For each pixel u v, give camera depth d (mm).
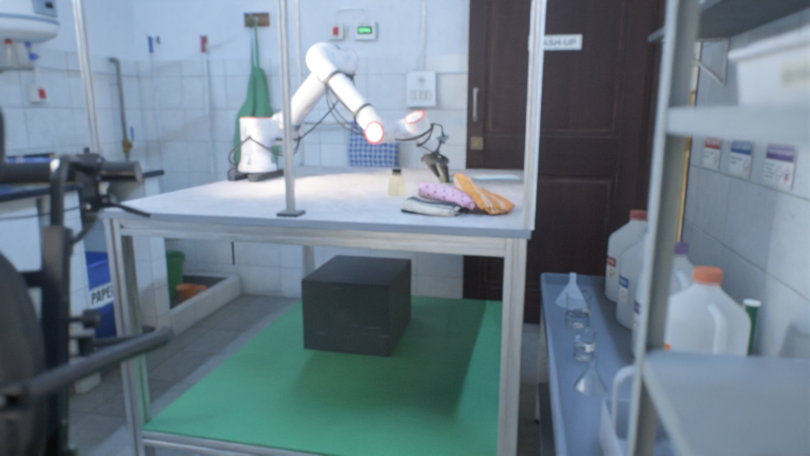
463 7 3012
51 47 2825
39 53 2752
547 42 2805
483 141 2966
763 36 1395
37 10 2331
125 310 1593
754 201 1405
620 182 2869
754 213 1402
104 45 3179
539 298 3079
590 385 1265
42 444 751
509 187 2032
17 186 2127
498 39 2852
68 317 861
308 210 1533
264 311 3319
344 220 1391
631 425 767
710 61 1787
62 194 878
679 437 558
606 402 1040
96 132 1498
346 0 3128
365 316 2136
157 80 3452
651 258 695
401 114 3193
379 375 2004
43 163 996
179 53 3391
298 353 2186
